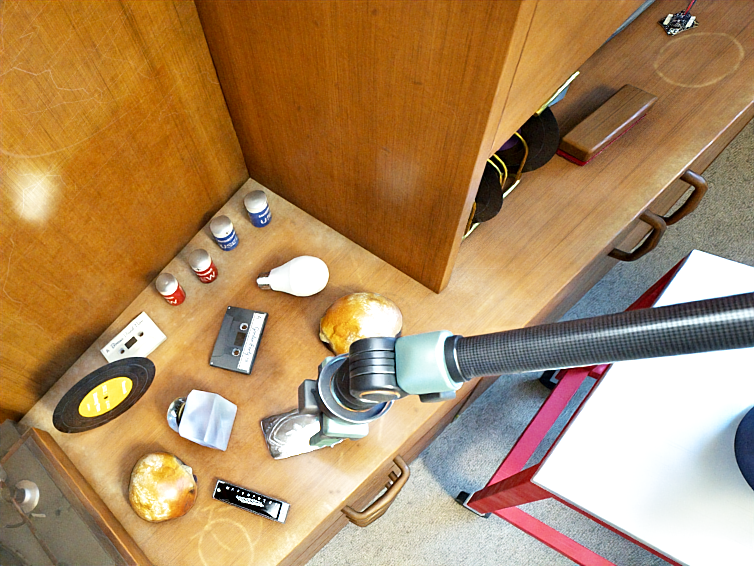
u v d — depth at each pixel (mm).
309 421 737
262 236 862
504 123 455
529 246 698
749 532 607
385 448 696
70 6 526
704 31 690
